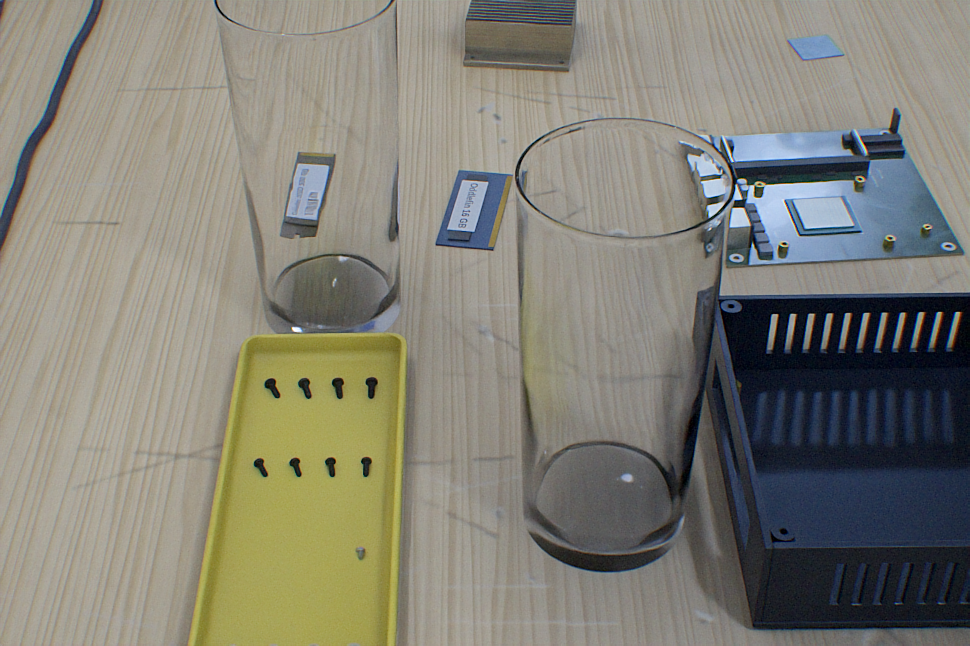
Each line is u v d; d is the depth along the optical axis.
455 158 0.825
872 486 0.617
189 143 0.838
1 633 0.568
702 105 0.867
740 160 0.818
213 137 0.843
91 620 0.572
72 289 0.734
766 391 0.663
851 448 0.635
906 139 0.837
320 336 0.680
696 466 0.635
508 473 0.633
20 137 0.844
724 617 0.571
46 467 0.637
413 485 0.627
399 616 0.572
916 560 0.540
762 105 0.867
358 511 0.610
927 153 0.826
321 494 0.618
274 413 0.657
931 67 0.900
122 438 0.651
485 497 0.622
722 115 0.859
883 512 0.605
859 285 0.733
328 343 0.682
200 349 0.698
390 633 0.546
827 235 0.763
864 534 0.596
